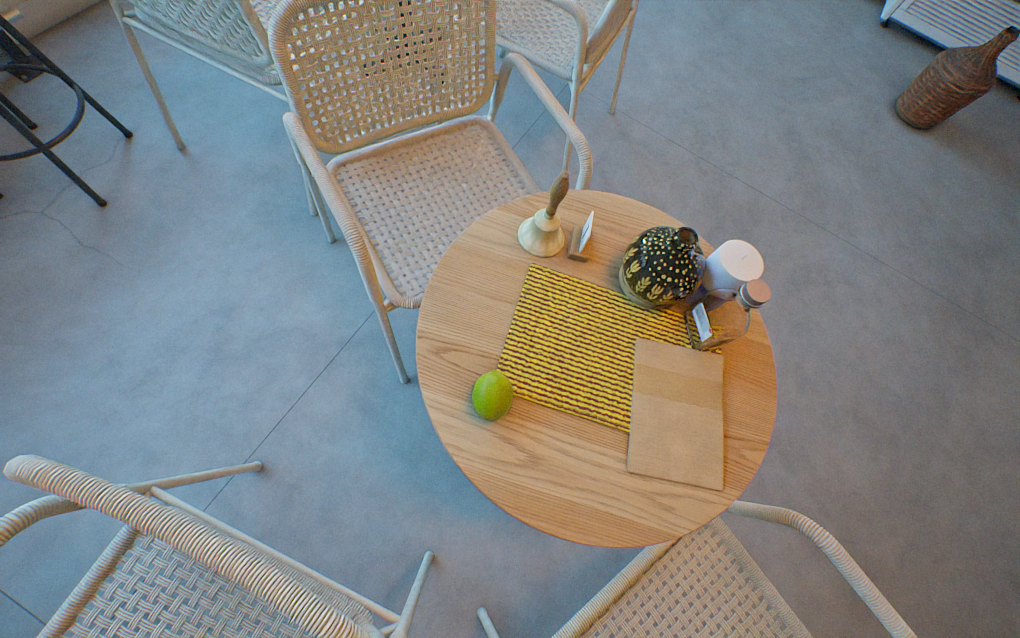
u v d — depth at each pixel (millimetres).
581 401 668
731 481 662
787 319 1707
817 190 2004
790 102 2213
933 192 2127
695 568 898
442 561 1215
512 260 747
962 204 2127
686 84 2138
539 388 665
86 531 1116
